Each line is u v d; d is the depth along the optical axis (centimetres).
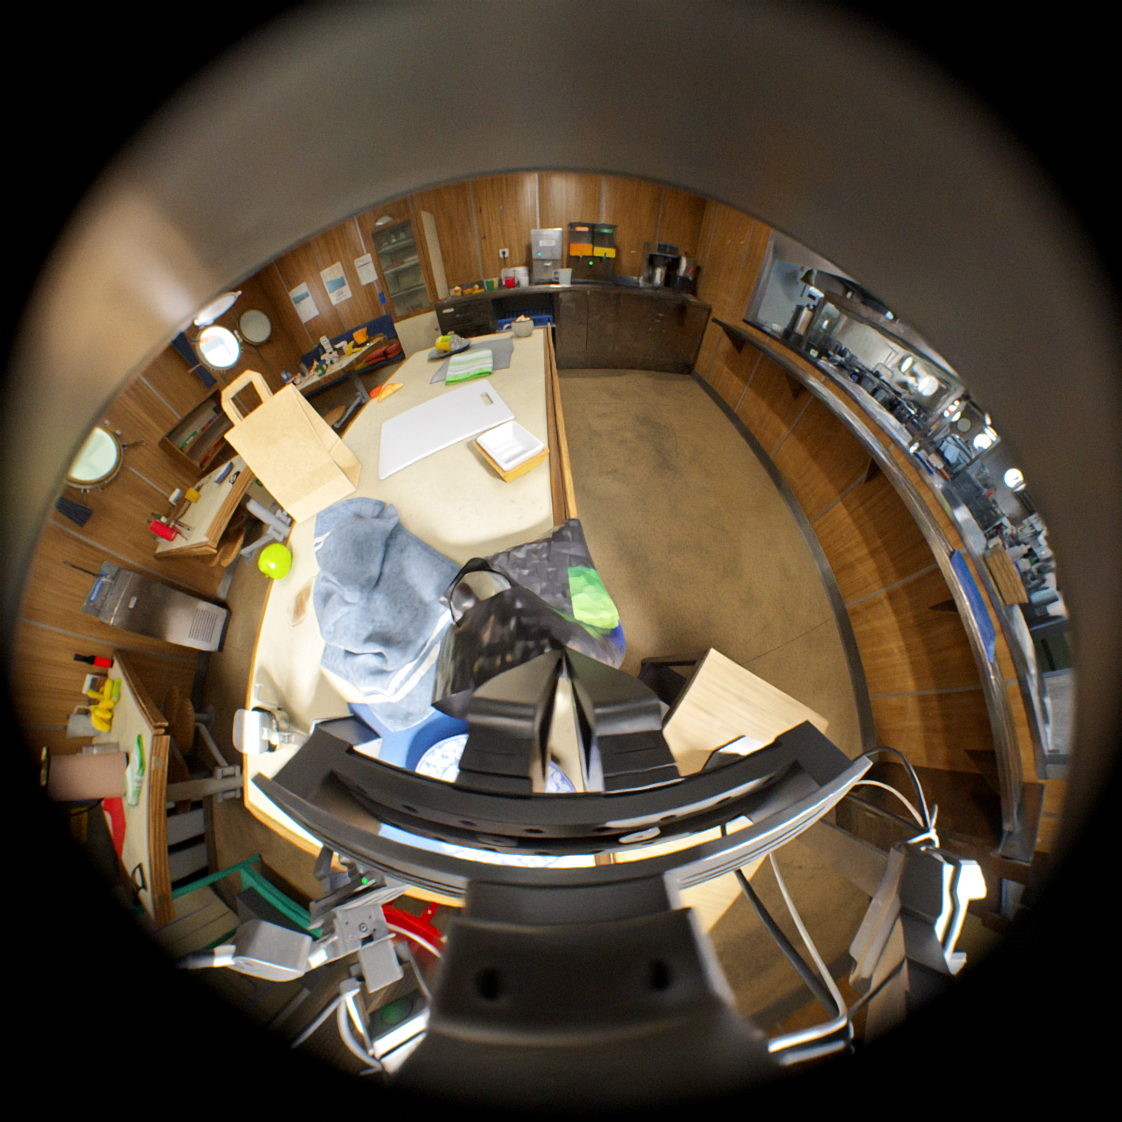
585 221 121.3
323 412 195.5
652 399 196.9
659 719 5.3
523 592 16.5
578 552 32.5
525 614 14.5
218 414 62.7
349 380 177.6
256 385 16.5
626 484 142.1
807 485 118.6
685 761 31.6
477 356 74.9
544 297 189.9
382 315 158.1
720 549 120.7
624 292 152.6
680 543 122.4
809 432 108.8
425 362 82.2
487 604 15.4
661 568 115.1
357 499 37.8
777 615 99.8
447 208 88.3
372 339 143.8
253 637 70.4
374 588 31.4
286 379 118.0
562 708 25.3
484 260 143.5
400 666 23.7
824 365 91.6
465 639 13.8
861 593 78.3
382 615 29.3
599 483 141.9
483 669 11.9
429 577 32.3
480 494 42.2
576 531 34.2
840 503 93.8
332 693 21.5
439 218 94.3
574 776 20.3
